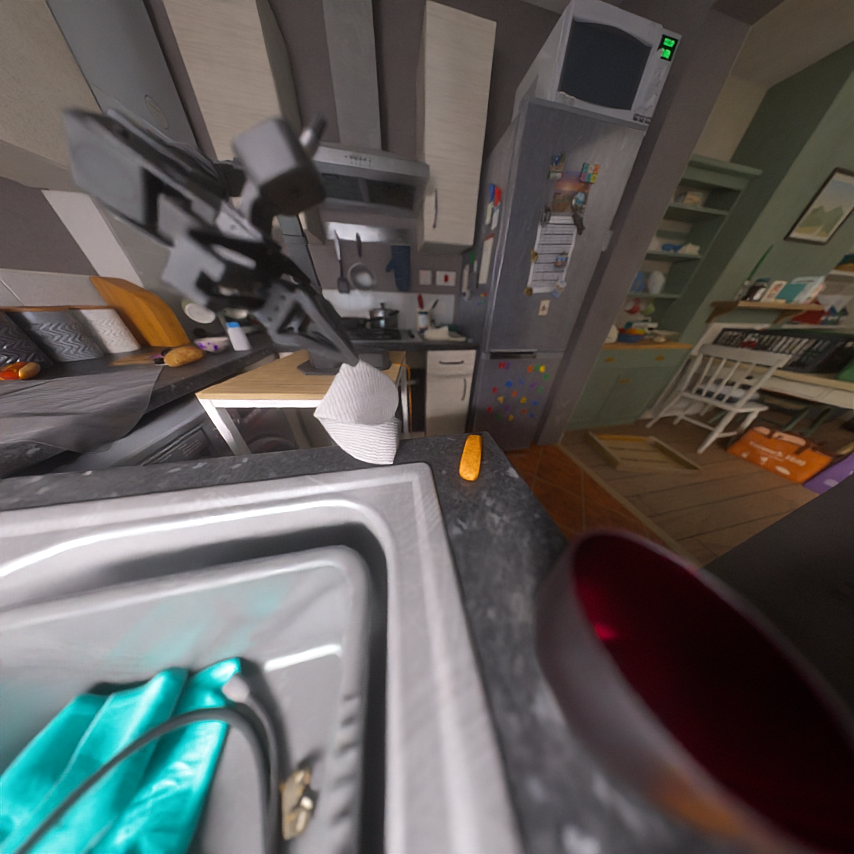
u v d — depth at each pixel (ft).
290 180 0.484
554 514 3.806
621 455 5.351
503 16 3.115
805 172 4.090
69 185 2.058
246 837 0.489
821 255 5.198
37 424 1.084
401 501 0.769
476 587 0.536
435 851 0.281
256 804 0.522
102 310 2.309
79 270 2.419
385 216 4.009
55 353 2.027
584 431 6.360
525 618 0.486
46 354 2.007
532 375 4.125
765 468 5.044
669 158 2.901
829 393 4.165
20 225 2.048
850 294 7.361
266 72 2.422
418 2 2.917
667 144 2.815
